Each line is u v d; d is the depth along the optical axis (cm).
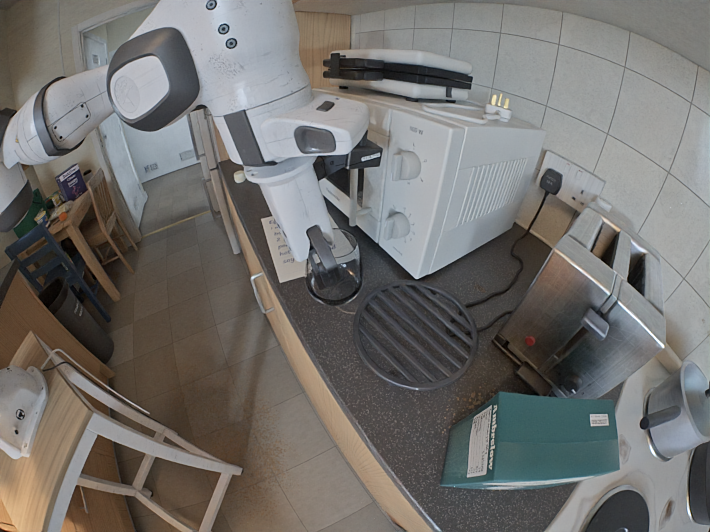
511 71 43.0
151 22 9.5
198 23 10.1
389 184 38.5
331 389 30.3
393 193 38.5
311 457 90.0
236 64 13.0
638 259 24.9
